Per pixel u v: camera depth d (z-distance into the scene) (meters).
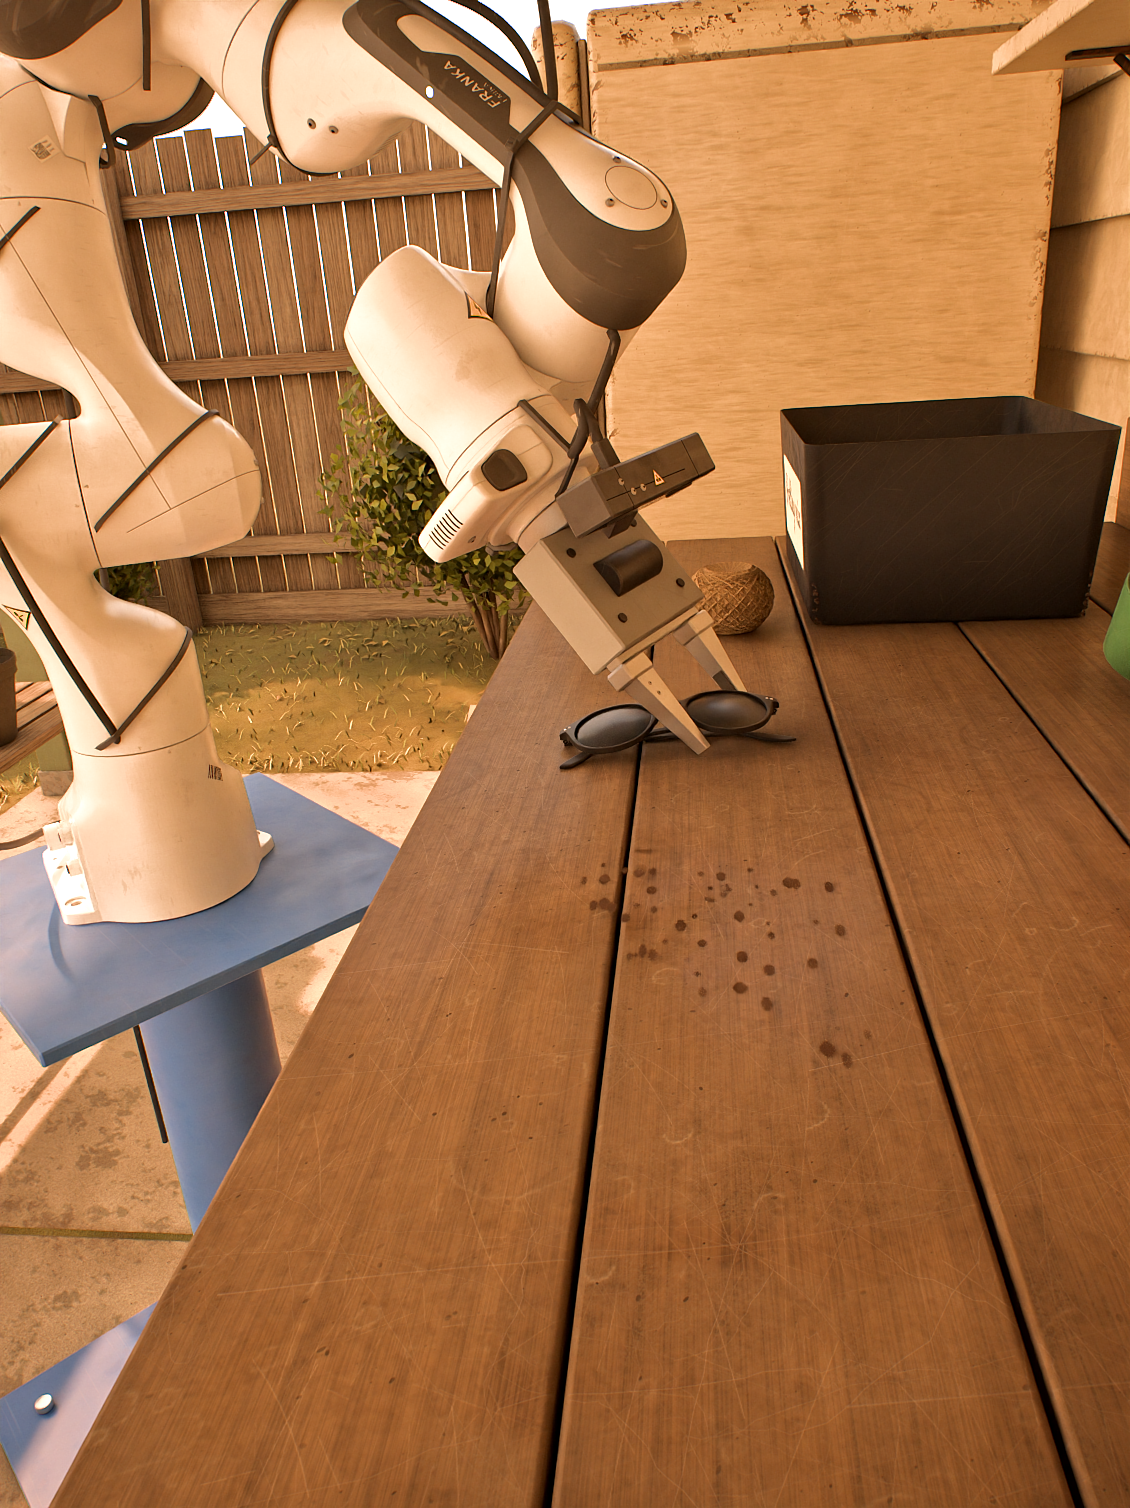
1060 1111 0.366
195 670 0.886
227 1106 0.988
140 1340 0.307
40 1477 1.154
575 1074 0.399
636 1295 0.309
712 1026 0.420
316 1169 0.364
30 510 0.773
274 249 3.899
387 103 0.664
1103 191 1.290
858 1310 0.300
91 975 0.824
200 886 0.903
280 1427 0.279
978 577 0.866
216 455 0.815
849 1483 0.257
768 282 1.365
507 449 0.634
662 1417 0.275
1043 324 1.523
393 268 0.658
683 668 0.825
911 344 1.375
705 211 1.343
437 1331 0.303
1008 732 0.669
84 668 0.826
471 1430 0.275
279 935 0.860
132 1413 0.286
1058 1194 0.333
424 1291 0.315
